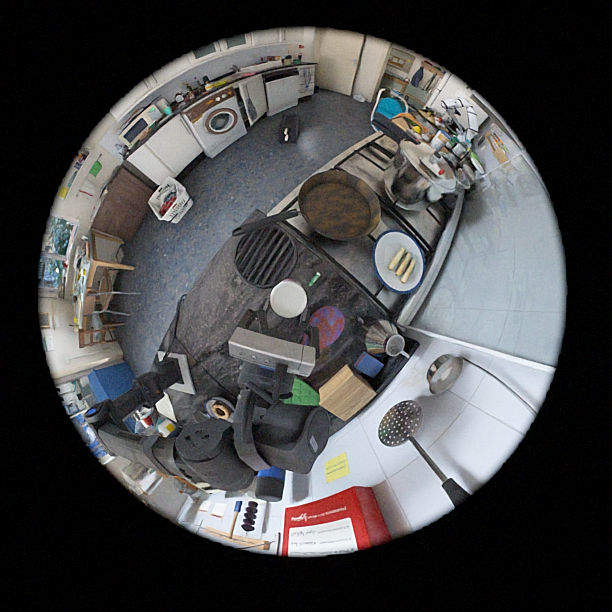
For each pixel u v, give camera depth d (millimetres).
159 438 77
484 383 120
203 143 1082
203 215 1359
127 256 1346
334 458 263
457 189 389
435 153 240
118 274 1312
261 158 1386
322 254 488
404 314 428
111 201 697
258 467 88
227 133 1193
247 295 433
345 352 429
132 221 1190
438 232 494
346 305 433
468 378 163
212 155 1334
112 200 704
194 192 1371
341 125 1417
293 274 436
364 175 501
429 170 267
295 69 641
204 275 435
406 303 474
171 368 384
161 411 404
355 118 1430
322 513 80
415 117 474
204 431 98
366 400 340
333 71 904
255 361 158
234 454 90
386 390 350
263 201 1363
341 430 348
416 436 170
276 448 88
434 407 190
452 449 84
